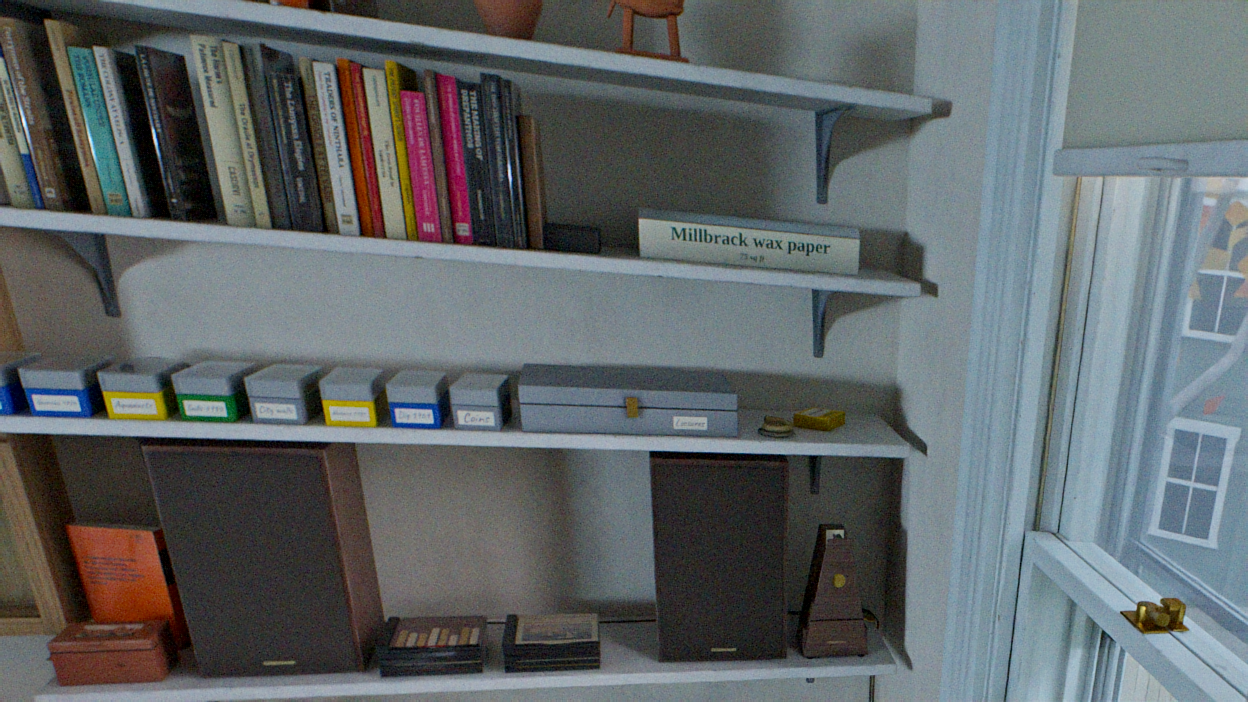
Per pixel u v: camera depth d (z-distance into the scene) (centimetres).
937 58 150.3
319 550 146.5
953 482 152.6
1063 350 125.3
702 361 171.9
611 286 163.1
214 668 148.9
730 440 154.1
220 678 150.6
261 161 124.8
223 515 140.9
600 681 164.2
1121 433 132.5
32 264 140.8
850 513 191.2
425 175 129.5
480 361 162.1
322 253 150.0
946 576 158.5
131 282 144.9
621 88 152.1
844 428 169.8
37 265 141.0
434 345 159.3
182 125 125.1
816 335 175.4
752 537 164.3
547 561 178.6
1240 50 78.5
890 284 151.0
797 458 183.8
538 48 126.6
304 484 142.3
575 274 160.8
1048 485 132.6
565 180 155.0
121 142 120.1
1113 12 98.4
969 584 141.5
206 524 140.7
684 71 132.1
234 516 141.3
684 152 158.1
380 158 127.7
